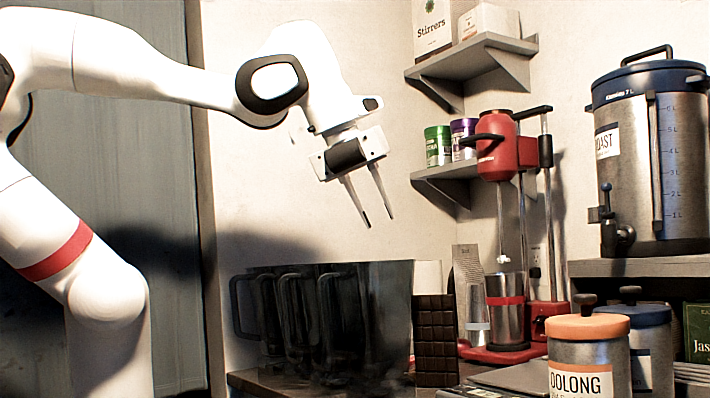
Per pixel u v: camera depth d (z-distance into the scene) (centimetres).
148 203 129.0
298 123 148.6
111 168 124.7
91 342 80.5
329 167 95.1
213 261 137.1
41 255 81.6
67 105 121.2
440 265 158.1
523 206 137.2
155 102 131.6
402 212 169.2
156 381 128.6
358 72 160.7
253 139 140.8
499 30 146.5
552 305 128.6
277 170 144.6
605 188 103.7
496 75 165.4
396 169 168.2
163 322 130.0
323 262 152.2
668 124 104.7
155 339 128.7
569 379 73.1
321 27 153.6
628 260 108.0
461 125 156.3
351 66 159.3
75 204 121.6
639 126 106.2
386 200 99.5
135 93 85.8
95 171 123.9
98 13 123.6
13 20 76.2
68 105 121.4
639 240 107.2
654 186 104.9
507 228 165.5
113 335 80.4
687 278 123.1
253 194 140.5
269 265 142.6
